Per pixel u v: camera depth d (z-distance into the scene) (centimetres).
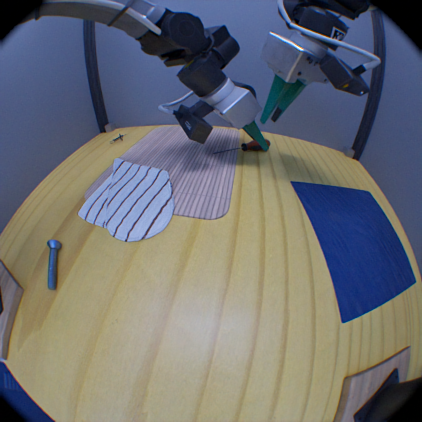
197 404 7.9
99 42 24.3
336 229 19.8
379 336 8.9
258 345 11.6
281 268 16.6
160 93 39.8
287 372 9.4
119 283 15.4
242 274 16.4
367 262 15.8
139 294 14.8
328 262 16.5
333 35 6.5
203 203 22.8
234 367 10.4
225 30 14.2
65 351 9.2
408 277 12.3
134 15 6.4
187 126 23.2
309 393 7.3
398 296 11.2
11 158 18.5
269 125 41.9
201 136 22.5
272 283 15.6
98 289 14.7
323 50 9.3
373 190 27.5
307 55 10.1
